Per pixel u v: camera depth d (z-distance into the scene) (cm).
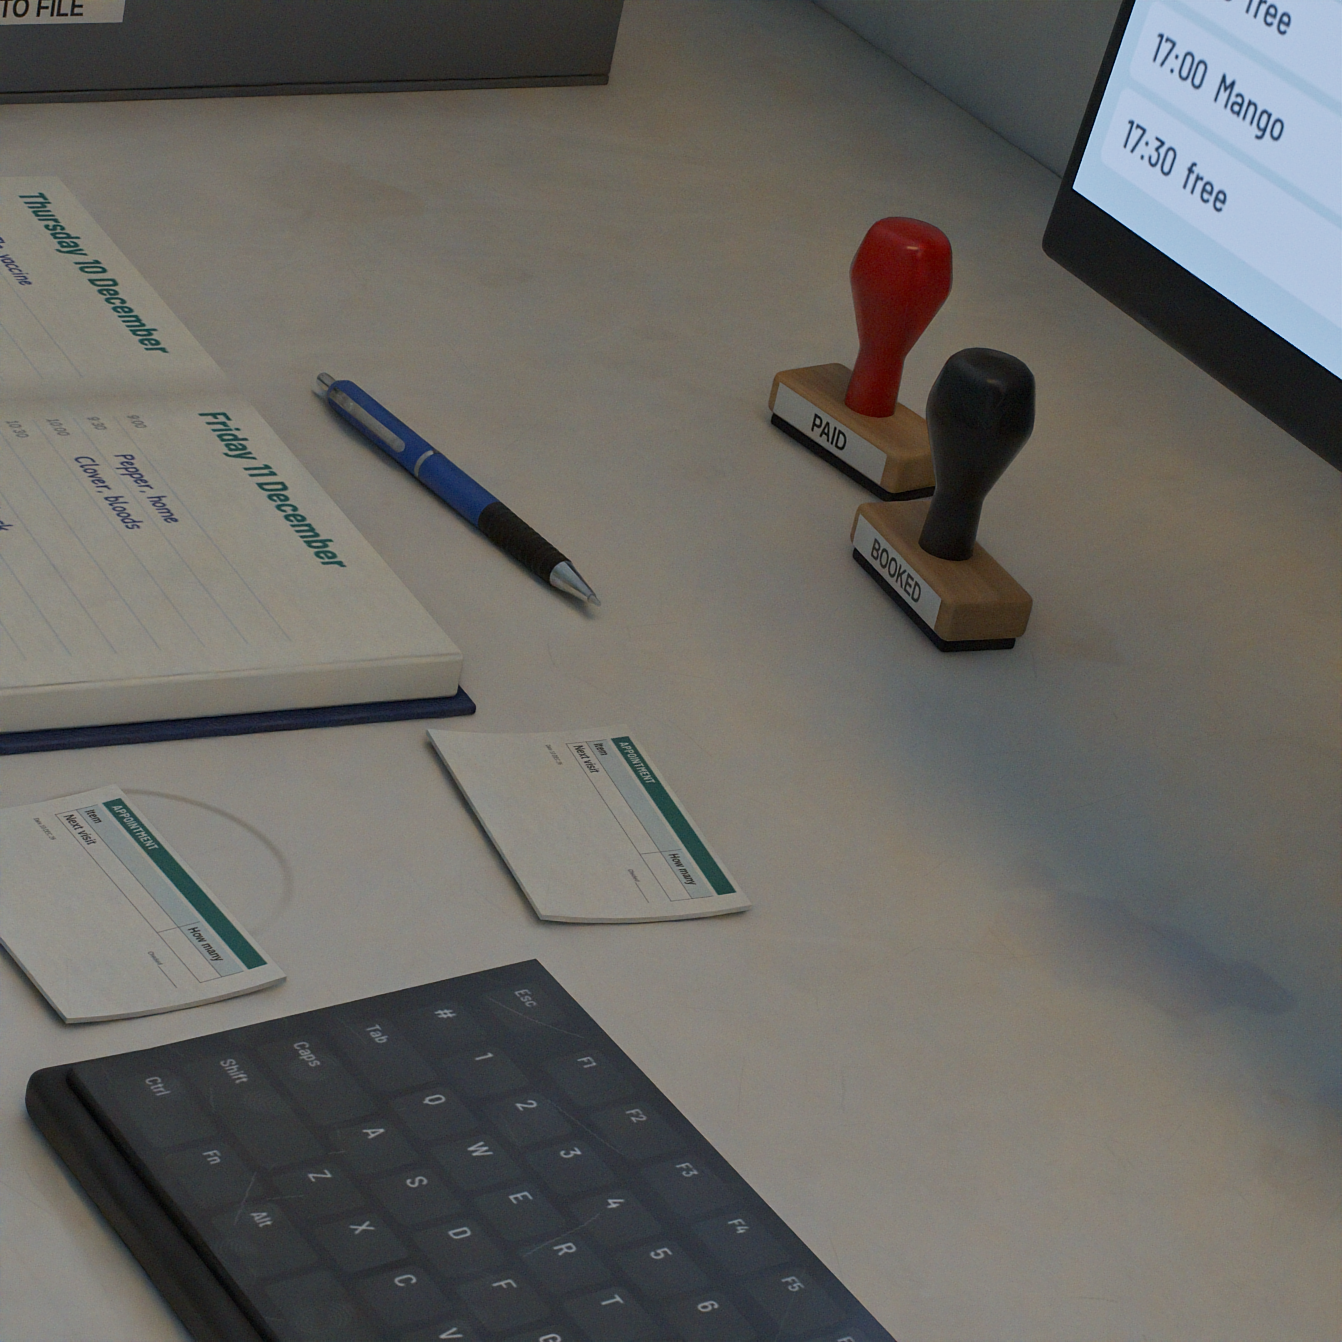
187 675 98.6
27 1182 82.1
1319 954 100.5
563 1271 79.9
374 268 126.9
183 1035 87.8
